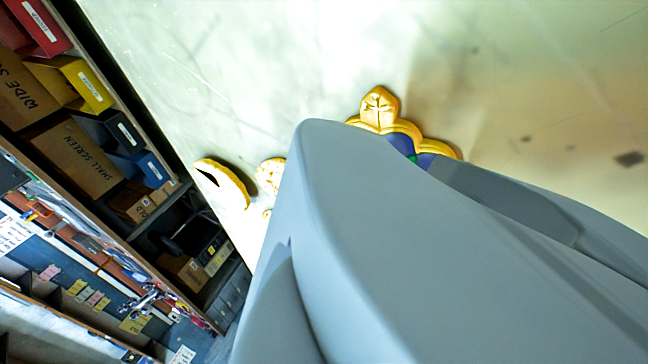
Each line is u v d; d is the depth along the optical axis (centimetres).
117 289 289.7
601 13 10.5
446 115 15.2
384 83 15.4
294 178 5.2
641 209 14.4
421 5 12.4
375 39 14.1
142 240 298.2
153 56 22.4
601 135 13.0
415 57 13.9
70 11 173.3
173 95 24.7
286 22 15.6
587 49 11.2
